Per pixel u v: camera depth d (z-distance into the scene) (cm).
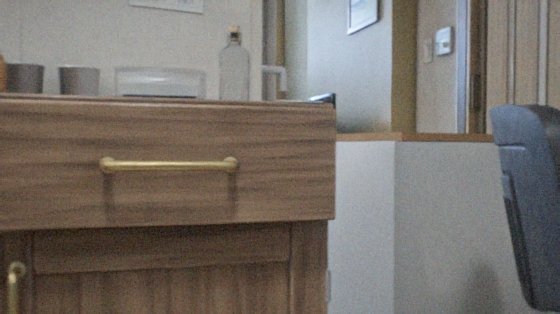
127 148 61.8
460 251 148.5
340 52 382.7
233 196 65.3
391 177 137.8
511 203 93.8
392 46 316.7
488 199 153.3
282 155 66.9
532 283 91.6
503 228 156.5
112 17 103.6
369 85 342.2
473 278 151.1
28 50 99.7
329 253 159.5
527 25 250.4
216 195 64.7
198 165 60.2
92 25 102.6
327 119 68.4
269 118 66.3
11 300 59.4
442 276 145.5
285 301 72.8
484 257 153.0
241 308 71.2
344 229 153.6
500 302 156.6
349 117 369.3
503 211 156.3
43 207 59.5
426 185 142.1
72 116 60.1
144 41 105.3
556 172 73.9
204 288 69.8
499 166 155.1
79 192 60.5
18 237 63.0
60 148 59.9
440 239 144.9
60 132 59.8
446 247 146.0
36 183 59.3
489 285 154.2
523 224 89.9
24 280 63.3
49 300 64.7
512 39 257.3
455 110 285.2
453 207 146.9
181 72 107.4
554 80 234.3
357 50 357.8
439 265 144.9
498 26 268.7
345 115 375.3
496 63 269.5
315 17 426.1
